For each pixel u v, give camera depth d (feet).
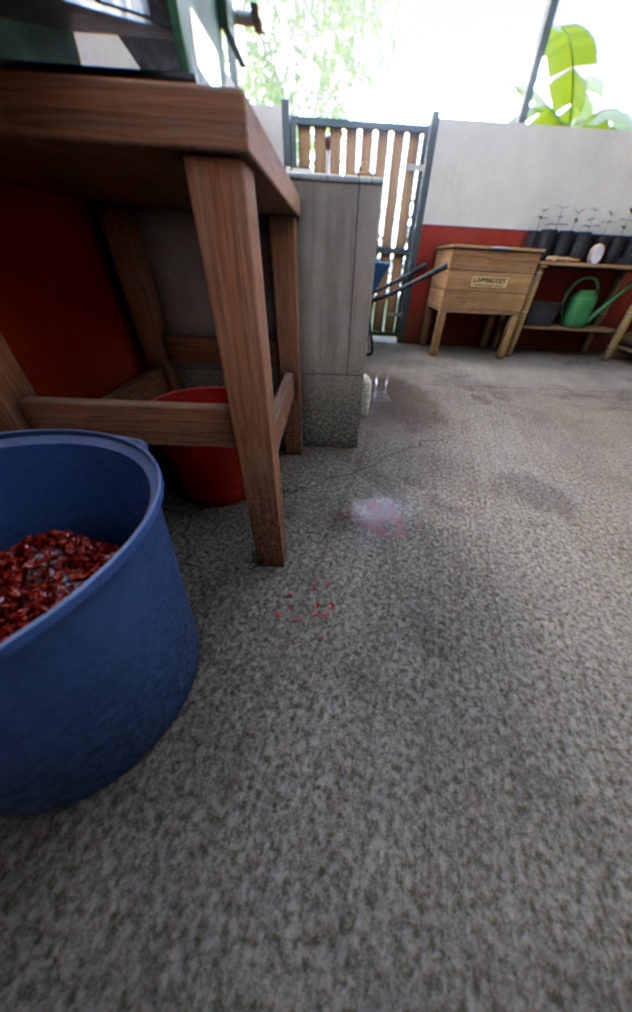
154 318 2.747
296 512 2.815
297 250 2.616
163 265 2.673
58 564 1.268
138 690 1.150
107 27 1.281
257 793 1.332
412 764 1.432
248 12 1.681
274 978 0.992
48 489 1.500
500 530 2.741
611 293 8.096
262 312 1.348
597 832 1.283
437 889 1.148
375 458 3.652
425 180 6.902
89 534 1.687
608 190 7.016
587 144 6.570
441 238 7.521
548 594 2.219
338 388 3.361
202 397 2.889
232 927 1.064
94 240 2.396
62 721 0.904
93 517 1.632
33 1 0.859
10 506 1.464
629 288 7.624
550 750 1.496
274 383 3.322
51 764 0.975
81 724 0.972
